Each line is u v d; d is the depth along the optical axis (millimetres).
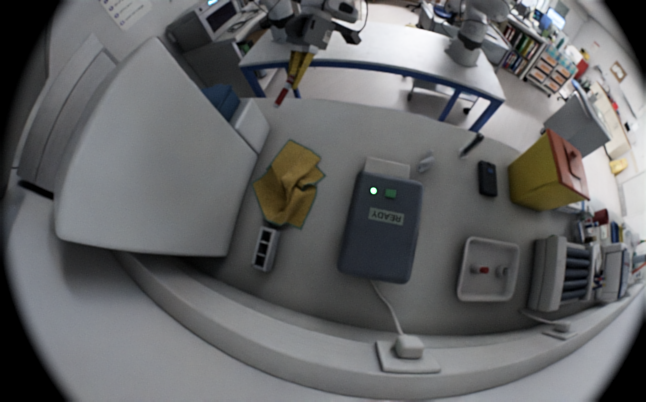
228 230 434
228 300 274
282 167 499
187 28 686
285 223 458
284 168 498
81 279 97
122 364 55
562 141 228
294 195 443
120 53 420
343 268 297
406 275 283
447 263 392
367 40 667
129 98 130
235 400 103
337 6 253
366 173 337
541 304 253
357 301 392
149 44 119
